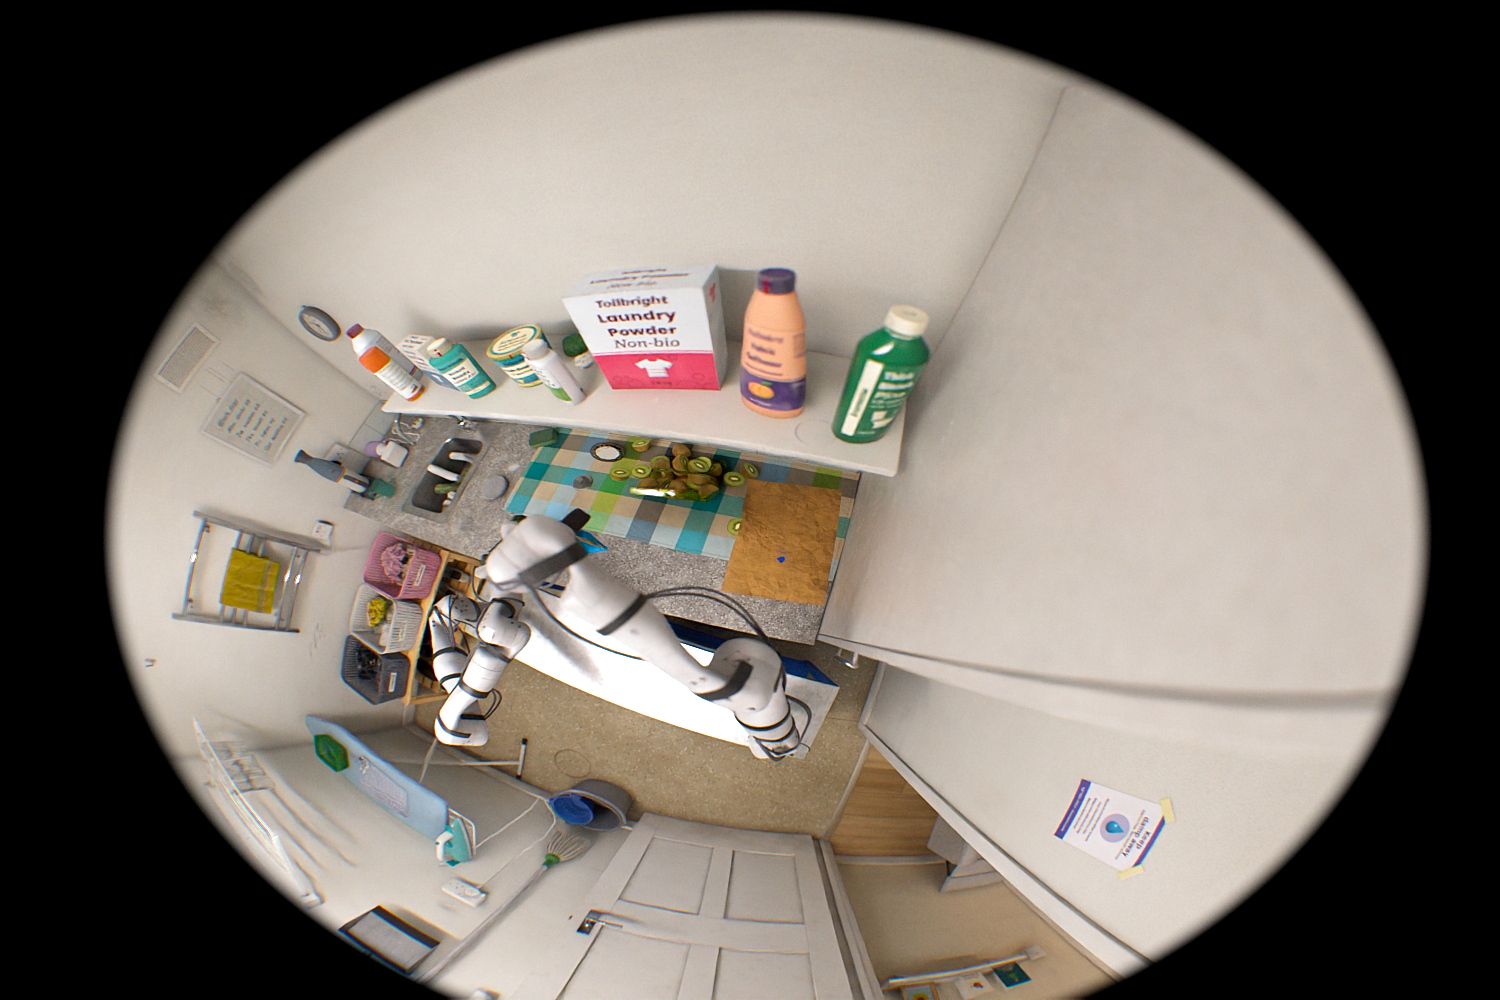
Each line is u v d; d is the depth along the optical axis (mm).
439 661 628
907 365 348
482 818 962
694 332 432
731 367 595
